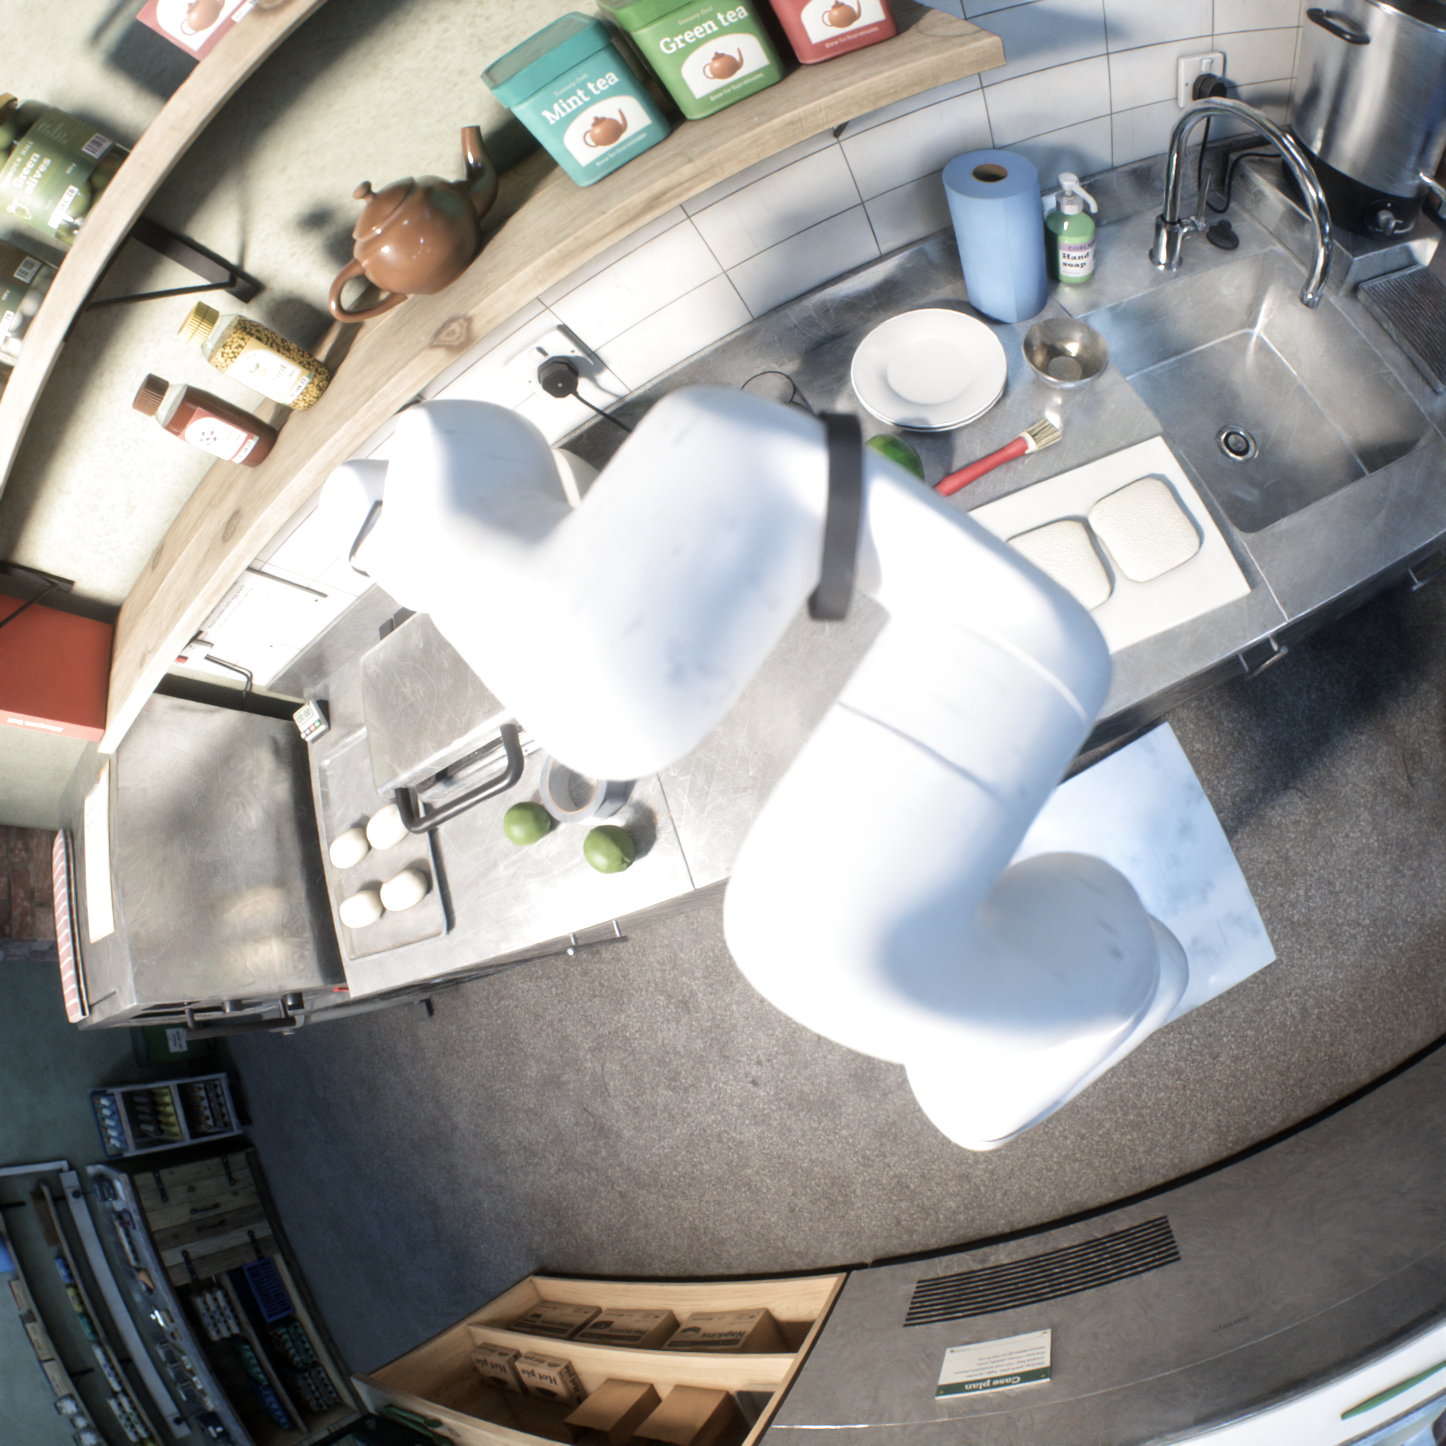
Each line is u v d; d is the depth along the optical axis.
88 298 0.284
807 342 0.834
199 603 0.597
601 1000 1.838
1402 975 0.928
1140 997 0.233
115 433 0.535
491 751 0.894
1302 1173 0.777
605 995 1.835
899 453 0.696
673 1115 1.682
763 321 0.778
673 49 0.307
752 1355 1.038
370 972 1.032
